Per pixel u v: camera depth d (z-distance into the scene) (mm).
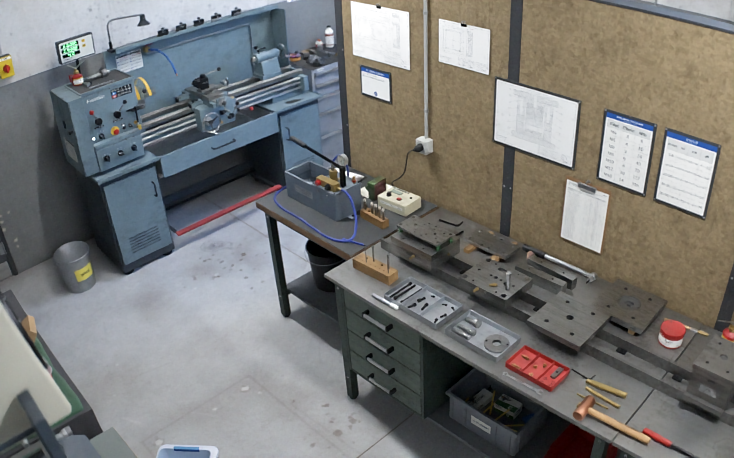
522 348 2510
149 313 3932
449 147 3293
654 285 2773
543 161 2927
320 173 3574
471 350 2532
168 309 3972
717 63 2198
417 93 3293
